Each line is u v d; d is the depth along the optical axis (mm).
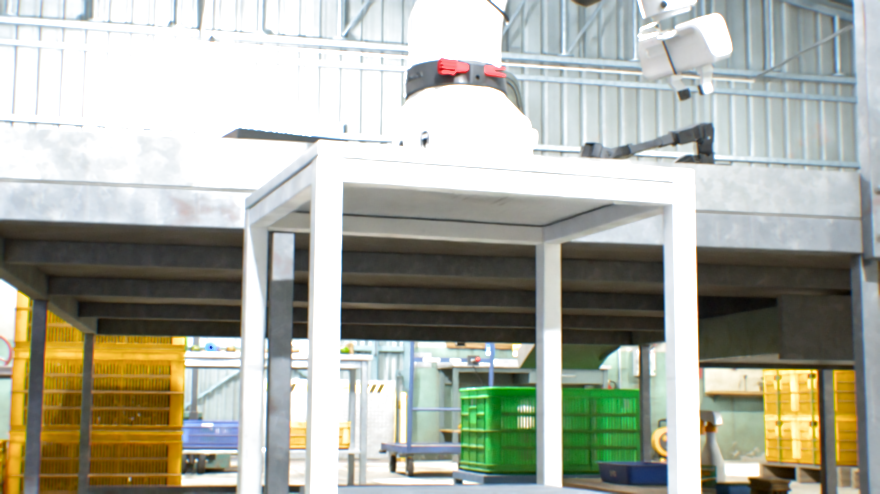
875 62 1948
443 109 1437
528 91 12703
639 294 3135
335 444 1255
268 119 11996
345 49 12354
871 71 1945
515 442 4960
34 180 1677
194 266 2288
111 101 11769
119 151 1706
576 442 5017
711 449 3514
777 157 13224
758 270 2535
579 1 2045
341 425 7011
